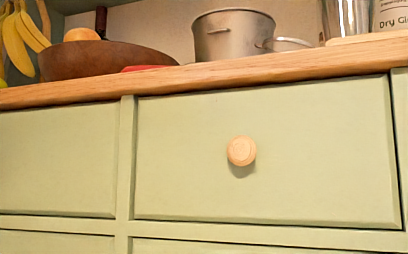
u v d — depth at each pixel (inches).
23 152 21.12
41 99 20.25
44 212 19.96
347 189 14.45
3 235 20.62
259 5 34.18
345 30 20.98
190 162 17.14
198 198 16.69
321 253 14.51
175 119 17.82
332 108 15.19
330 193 14.66
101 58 23.53
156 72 17.61
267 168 15.76
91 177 19.07
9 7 31.83
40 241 19.58
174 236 16.77
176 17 37.37
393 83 14.46
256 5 34.29
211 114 17.16
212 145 16.88
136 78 17.98
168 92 18.61
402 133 14.04
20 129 21.51
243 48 25.15
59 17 42.00
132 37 39.00
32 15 38.33
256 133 16.20
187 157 17.24
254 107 16.44
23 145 21.21
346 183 14.50
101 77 18.80
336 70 15.01
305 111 15.57
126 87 18.13
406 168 13.79
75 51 23.53
